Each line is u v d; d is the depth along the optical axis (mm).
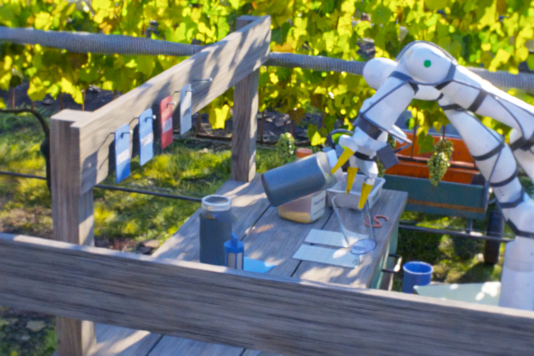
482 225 5276
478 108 2177
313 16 3708
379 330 1663
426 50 2134
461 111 2507
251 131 3182
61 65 3960
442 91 2181
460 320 1619
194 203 5303
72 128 1912
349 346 1687
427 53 2131
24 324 4018
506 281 2755
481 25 3779
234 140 3198
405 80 2158
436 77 2150
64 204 2010
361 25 3913
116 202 5351
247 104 3149
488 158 2584
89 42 3775
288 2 3756
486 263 4749
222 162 5947
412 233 5134
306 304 1684
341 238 2806
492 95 2090
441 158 3727
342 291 1659
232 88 3874
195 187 5636
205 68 2590
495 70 3552
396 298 1639
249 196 3107
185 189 5581
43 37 3823
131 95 2146
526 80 3387
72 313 1817
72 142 1922
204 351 2173
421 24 3470
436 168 3743
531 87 3394
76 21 3934
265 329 1720
